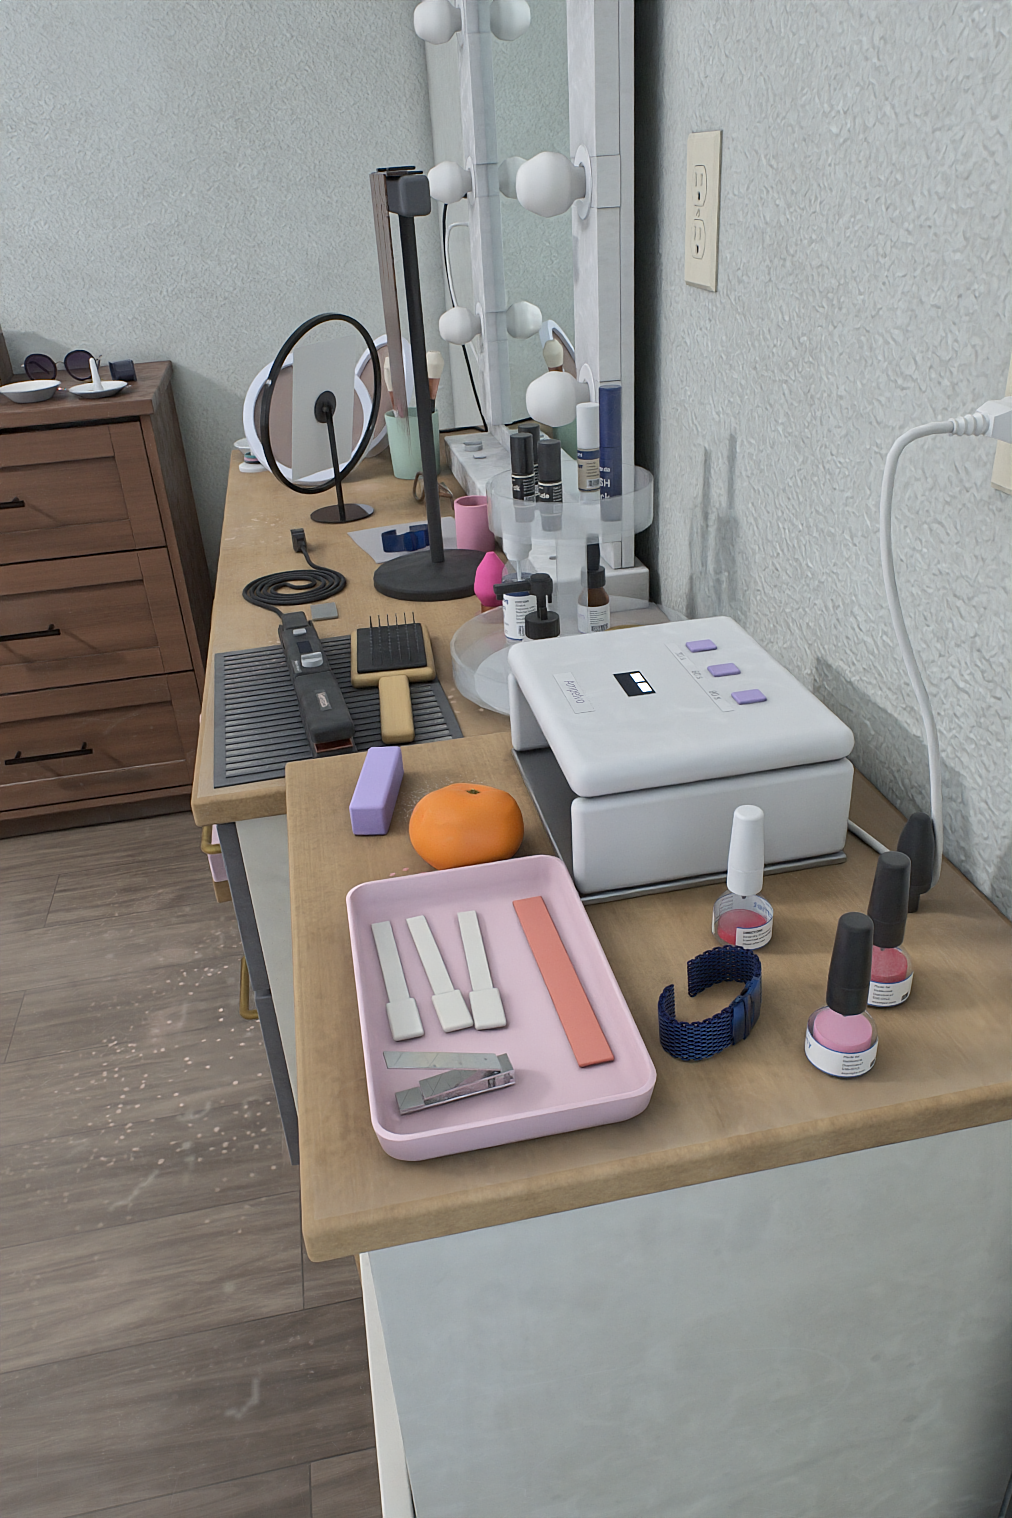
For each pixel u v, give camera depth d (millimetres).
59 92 2073
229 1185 1476
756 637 917
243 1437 1179
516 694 776
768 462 842
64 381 2148
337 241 2283
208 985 1846
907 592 669
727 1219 515
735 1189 505
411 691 1009
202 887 2103
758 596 900
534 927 618
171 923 2007
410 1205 465
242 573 1352
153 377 2125
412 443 1677
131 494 1994
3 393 1932
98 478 1977
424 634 1097
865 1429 631
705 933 614
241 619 1211
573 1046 534
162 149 2148
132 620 2112
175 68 2090
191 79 2103
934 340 603
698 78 867
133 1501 1128
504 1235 489
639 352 1113
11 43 2024
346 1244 464
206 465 2445
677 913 632
